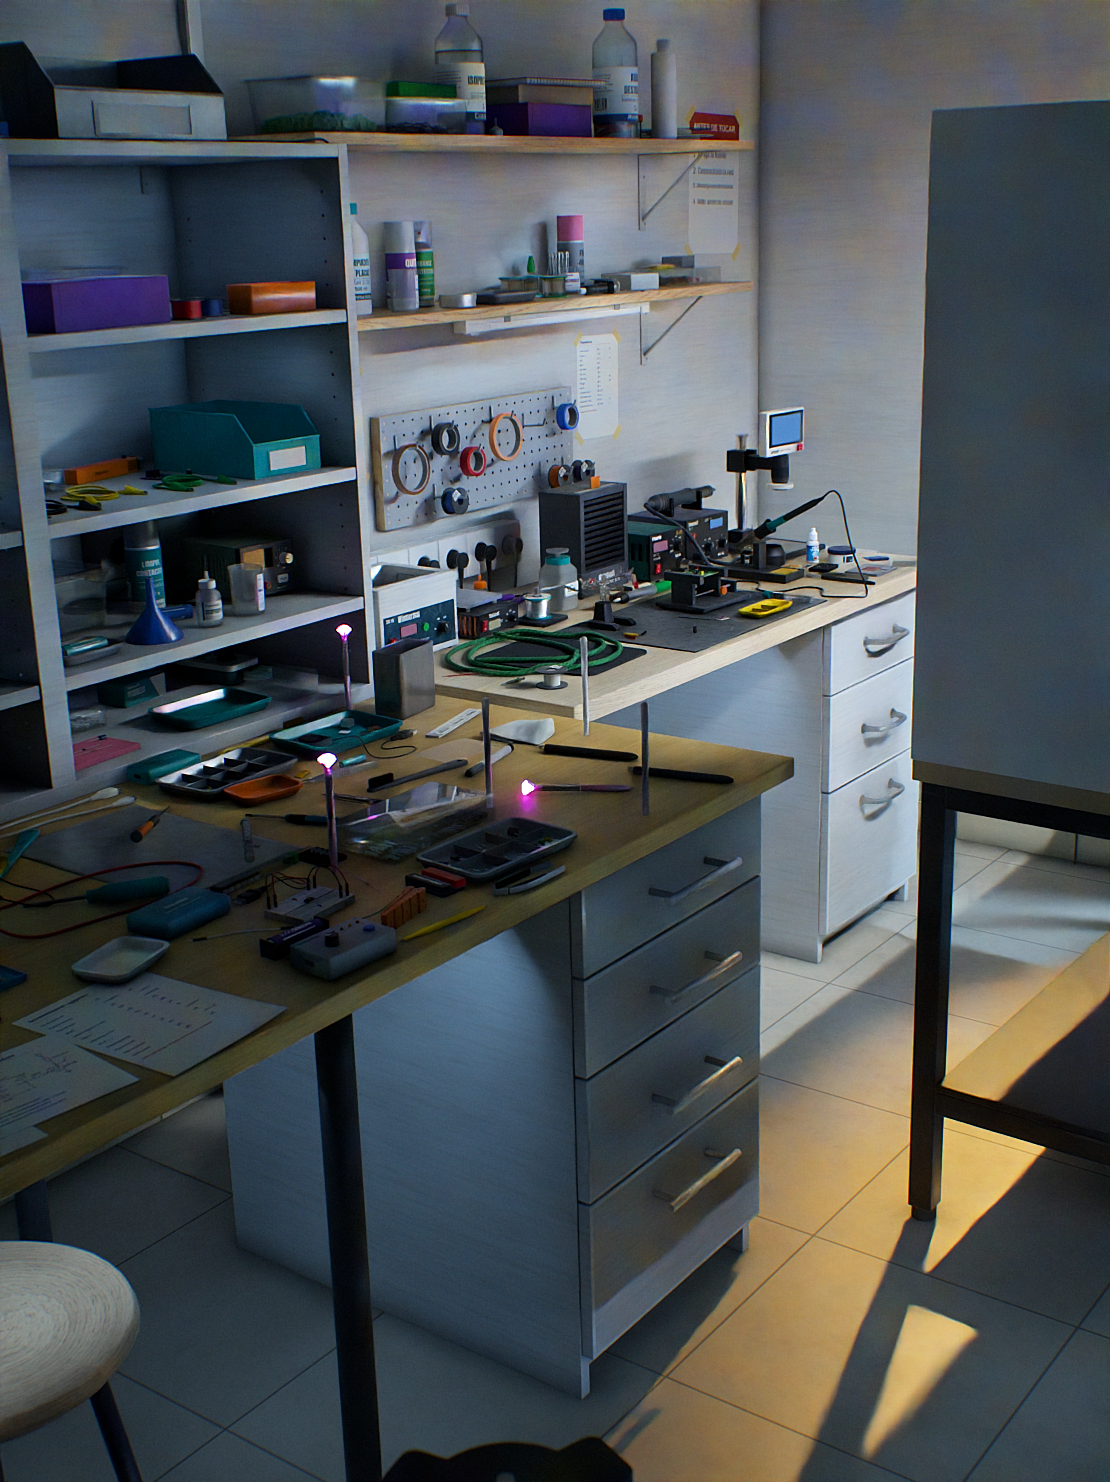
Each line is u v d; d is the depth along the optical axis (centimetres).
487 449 343.7
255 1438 223.0
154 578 260.7
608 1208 223.2
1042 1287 249.2
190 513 285.0
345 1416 192.9
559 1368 229.5
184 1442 222.7
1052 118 213.1
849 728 348.2
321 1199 250.0
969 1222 265.4
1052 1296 247.1
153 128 234.3
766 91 406.2
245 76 283.9
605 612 313.2
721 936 236.2
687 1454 218.0
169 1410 228.7
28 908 193.6
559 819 216.9
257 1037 162.2
